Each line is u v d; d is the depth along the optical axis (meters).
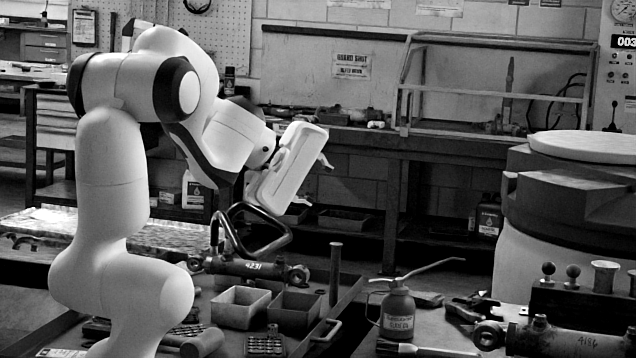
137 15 7.987
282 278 3.061
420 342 2.770
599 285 2.973
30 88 7.566
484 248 6.845
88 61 1.909
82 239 1.885
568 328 2.941
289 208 7.386
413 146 6.814
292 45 7.689
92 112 1.845
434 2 7.492
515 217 3.986
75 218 4.158
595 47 6.792
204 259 3.314
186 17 7.902
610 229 3.694
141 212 1.878
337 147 6.951
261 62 7.760
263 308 2.888
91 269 1.906
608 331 2.937
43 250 7.153
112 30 7.987
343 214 7.293
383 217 7.490
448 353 2.638
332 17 7.675
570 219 3.763
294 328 2.787
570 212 3.760
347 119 7.076
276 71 7.745
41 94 7.560
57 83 7.773
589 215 3.739
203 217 7.438
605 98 6.993
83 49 8.126
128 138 1.835
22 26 12.201
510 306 3.095
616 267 2.956
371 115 7.174
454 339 2.806
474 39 6.952
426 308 3.035
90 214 1.858
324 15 7.686
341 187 7.845
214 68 2.064
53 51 11.901
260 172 7.541
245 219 7.209
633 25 6.888
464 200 7.651
